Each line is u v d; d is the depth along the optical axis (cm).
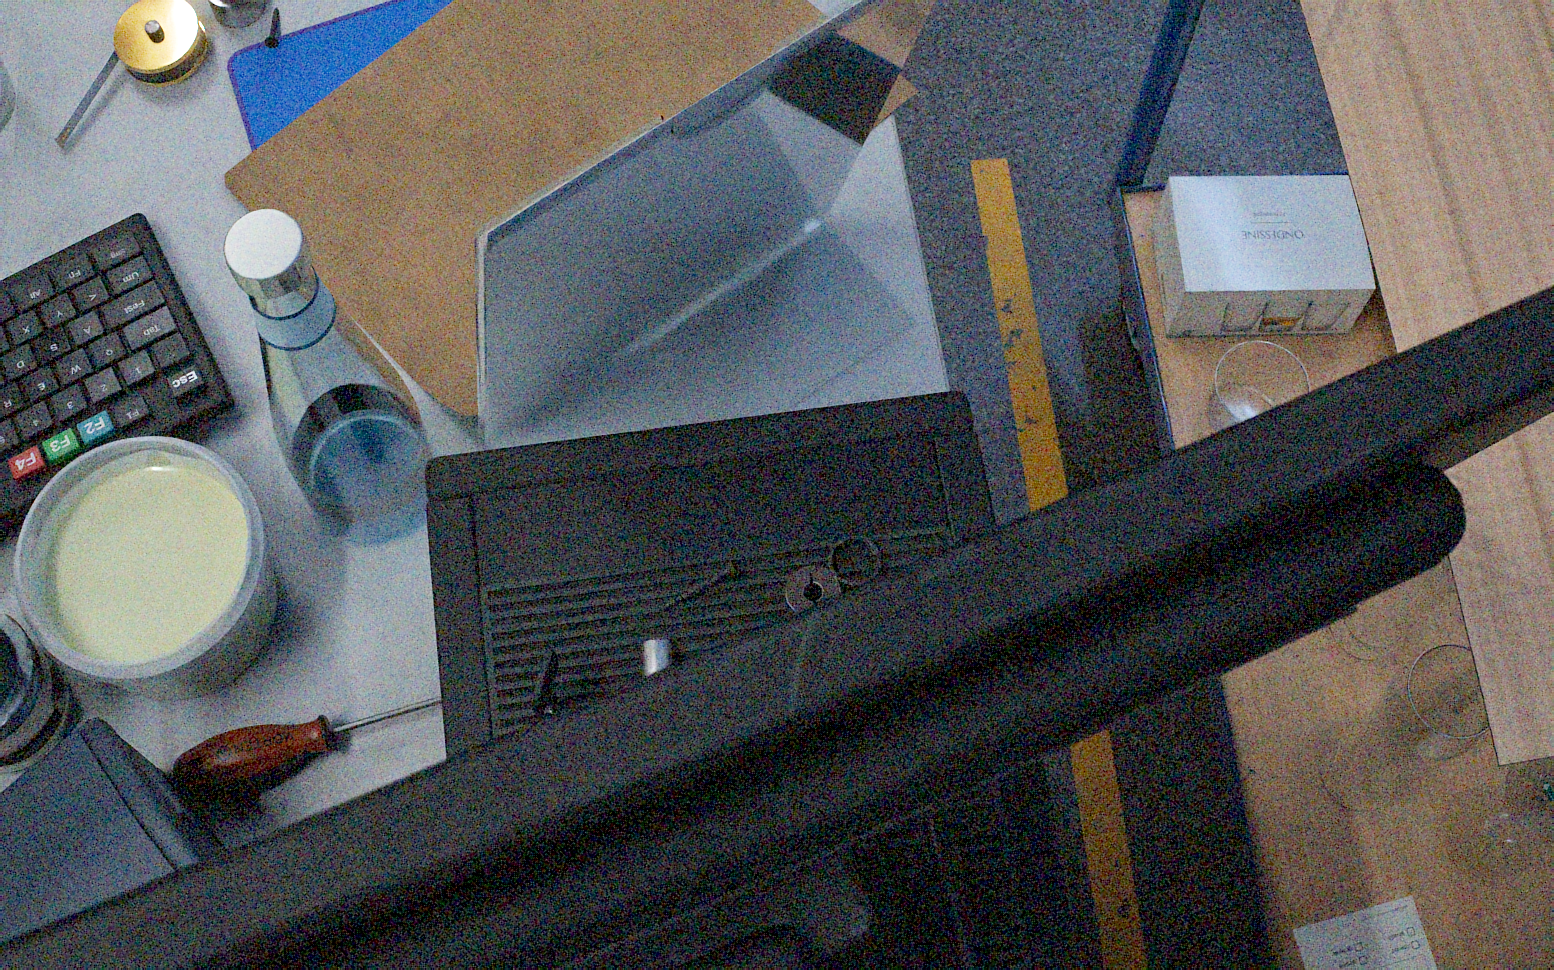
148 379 91.6
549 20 103.2
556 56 102.3
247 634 86.2
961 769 37.0
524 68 102.0
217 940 30.3
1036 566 33.0
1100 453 186.2
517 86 101.5
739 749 32.1
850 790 36.4
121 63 102.8
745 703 32.0
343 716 88.0
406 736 87.7
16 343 92.9
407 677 88.8
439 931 35.1
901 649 32.4
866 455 73.9
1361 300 160.7
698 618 71.2
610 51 102.4
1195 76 204.3
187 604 84.7
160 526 86.2
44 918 70.0
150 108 101.6
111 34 103.6
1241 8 208.1
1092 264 194.7
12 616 89.8
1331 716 152.9
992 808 68.5
